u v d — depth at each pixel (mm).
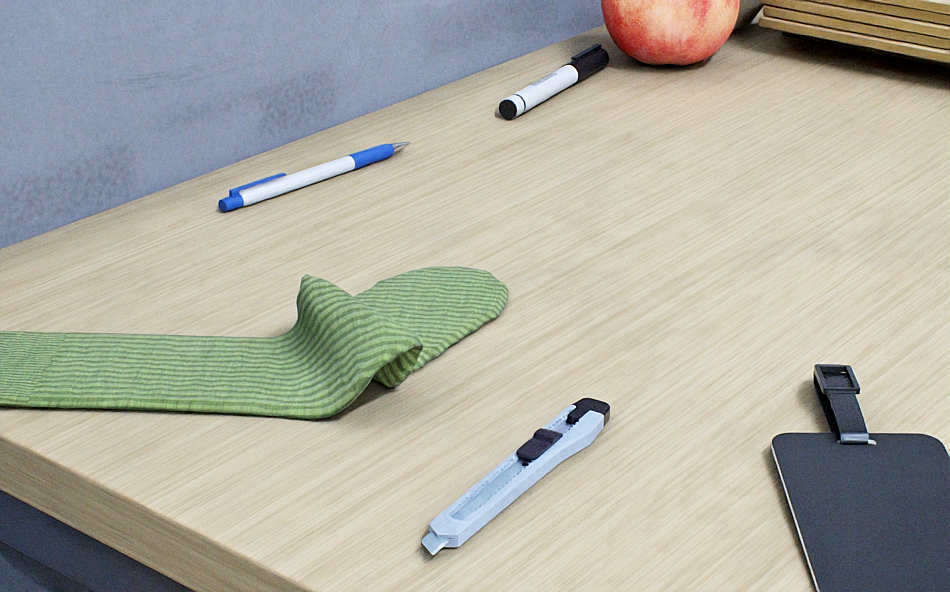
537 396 729
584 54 1134
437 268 840
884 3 1122
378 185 958
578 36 1235
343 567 610
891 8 1122
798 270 854
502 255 868
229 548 622
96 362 745
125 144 924
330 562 612
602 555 618
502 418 711
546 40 1218
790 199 943
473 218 914
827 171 983
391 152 994
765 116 1073
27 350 754
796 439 683
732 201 940
